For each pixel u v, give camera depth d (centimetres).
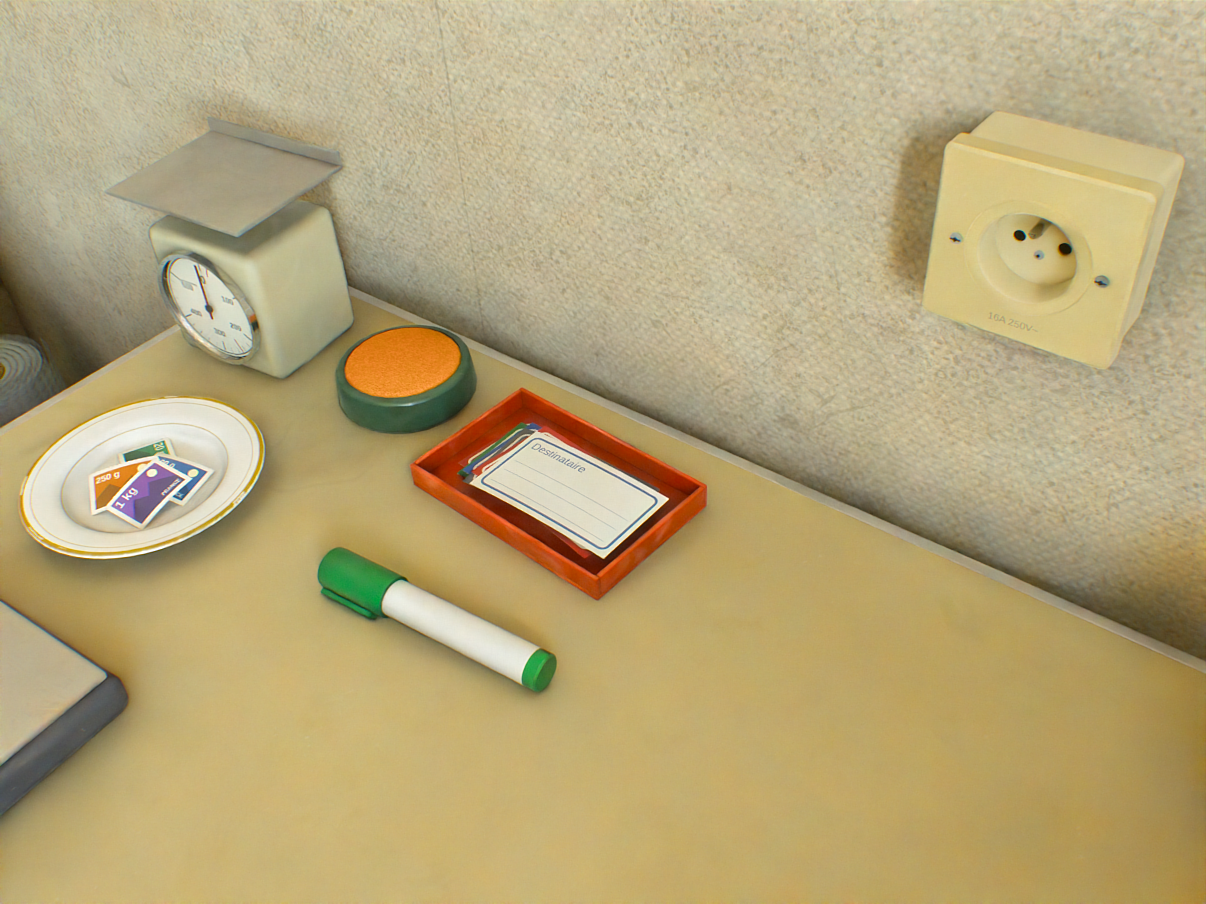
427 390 70.8
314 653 59.3
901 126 53.1
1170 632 59.4
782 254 61.4
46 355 139.5
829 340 62.7
